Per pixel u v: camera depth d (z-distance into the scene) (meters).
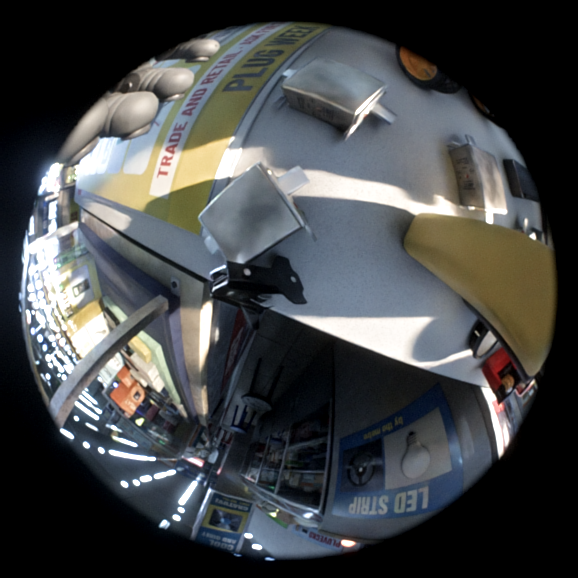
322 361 1.272
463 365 0.131
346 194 0.091
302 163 0.087
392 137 0.064
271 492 0.569
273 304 0.137
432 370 0.142
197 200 0.102
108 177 0.093
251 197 0.076
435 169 0.064
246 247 0.088
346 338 0.139
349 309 0.126
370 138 0.069
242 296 0.095
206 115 0.067
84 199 0.120
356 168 0.082
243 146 0.085
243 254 0.090
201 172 0.091
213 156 0.085
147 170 0.091
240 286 0.079
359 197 0.090
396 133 0.061
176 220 0.111
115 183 0.098
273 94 0.060
